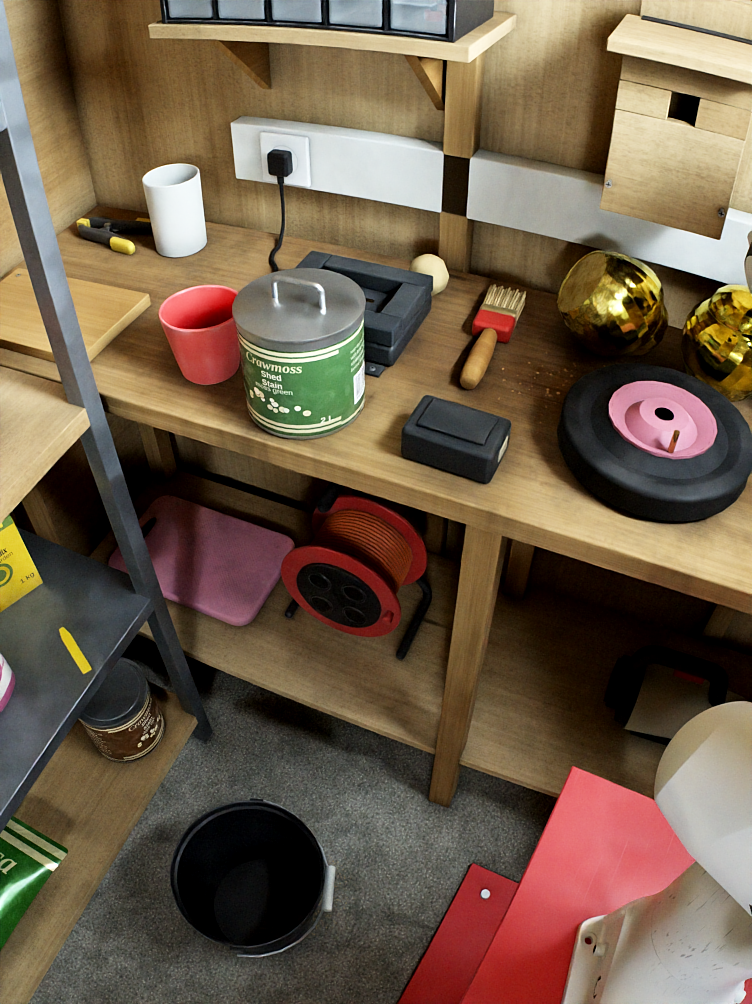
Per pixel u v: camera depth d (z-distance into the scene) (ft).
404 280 3.492
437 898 4.631
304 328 2.761
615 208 2.877
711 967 1.666
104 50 3.880
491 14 2.881
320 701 4.798
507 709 4.746
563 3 2.880
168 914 4.539
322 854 4.294
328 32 2.723
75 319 2.893
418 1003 4.147
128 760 4.809
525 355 3.439
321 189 3.908
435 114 3.499
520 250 3.846
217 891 4.639
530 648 5.038
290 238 4.162
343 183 3.833
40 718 3.615
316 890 4.297
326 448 3.045
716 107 2.424
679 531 2.753
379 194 3.799
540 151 3.425
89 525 5.803
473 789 5.134
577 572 5.331
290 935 3.841
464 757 4.537
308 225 4.256
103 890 4.624
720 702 4.172
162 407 3.222
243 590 5.251
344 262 3.604
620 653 4.994
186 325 3.339
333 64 3.500
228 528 5.616
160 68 3.852
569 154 3.376
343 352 2.843
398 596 5.327
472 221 3.800
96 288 3.756
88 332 3.496
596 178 3.338
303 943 4.438
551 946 2.331
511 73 3.206
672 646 5.017
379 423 3.139
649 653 4.158
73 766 4.808
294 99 3.719
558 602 5.277
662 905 1.908
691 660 4.084
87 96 4.152
